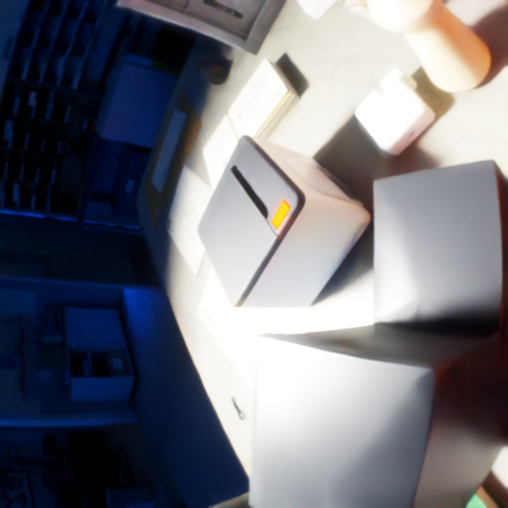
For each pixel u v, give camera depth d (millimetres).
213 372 595
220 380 574
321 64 435
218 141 594
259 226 331
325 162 421
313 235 327
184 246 727
